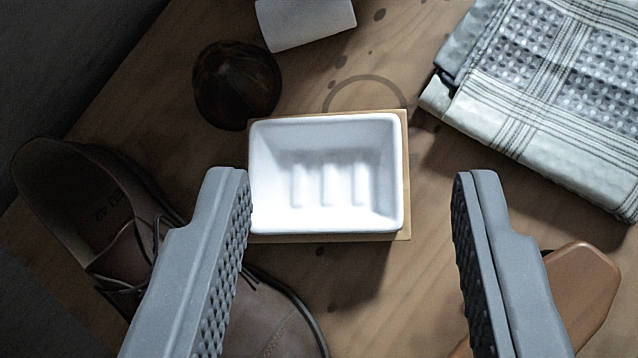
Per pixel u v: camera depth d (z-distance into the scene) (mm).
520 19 417
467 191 139
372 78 453
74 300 462
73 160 455
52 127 507
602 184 380
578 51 410
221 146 465
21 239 482
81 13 456
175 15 498
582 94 401
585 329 348
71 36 462
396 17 459
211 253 125
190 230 130
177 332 108
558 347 102
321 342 404
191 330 109
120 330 449
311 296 427
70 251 390
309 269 431
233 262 137
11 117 461
